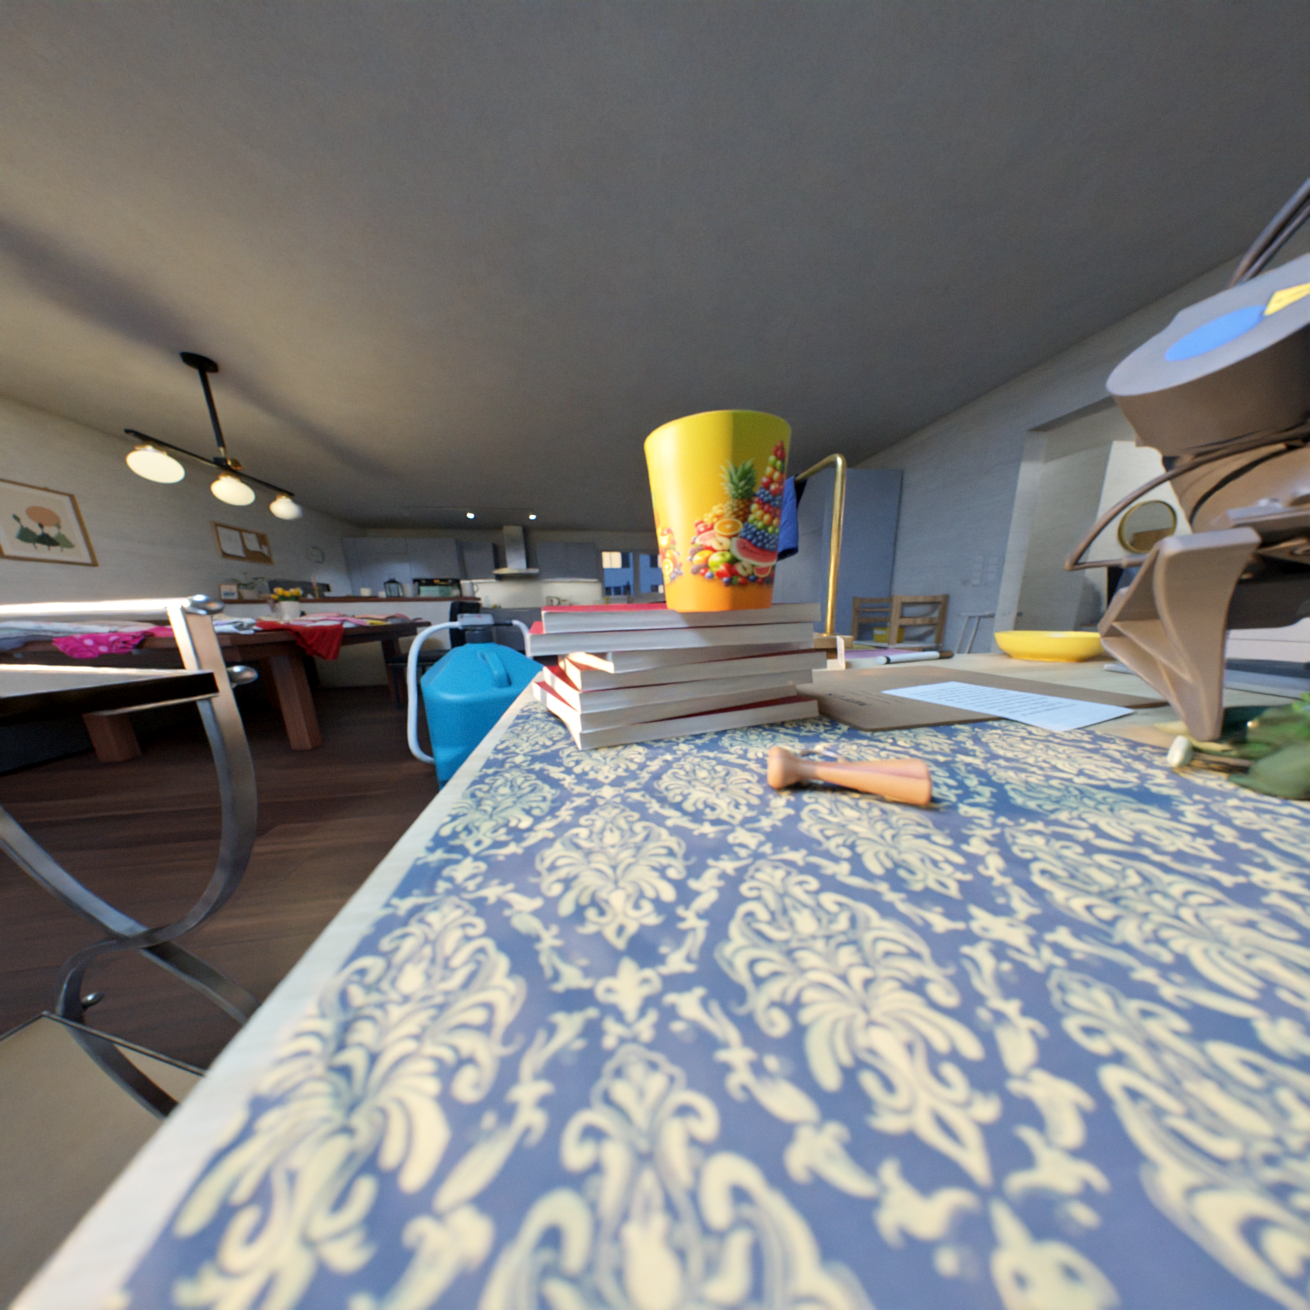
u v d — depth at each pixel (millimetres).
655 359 1896
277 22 798
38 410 2229
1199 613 158
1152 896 108
